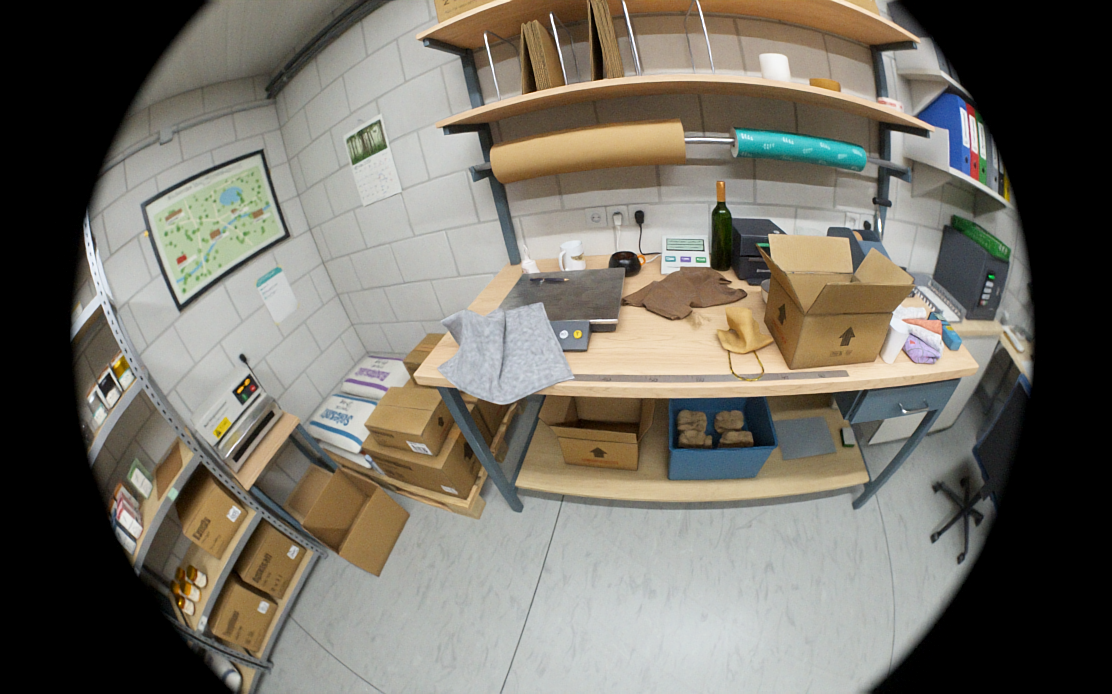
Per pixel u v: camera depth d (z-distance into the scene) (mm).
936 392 410
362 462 1419
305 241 1553
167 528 448
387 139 1148
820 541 798
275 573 798
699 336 733
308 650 610
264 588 696
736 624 672
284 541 927
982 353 463
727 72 721
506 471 1530
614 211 1153
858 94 540
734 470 1012
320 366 1707
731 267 1003
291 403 1462
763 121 784
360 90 1010
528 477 1284
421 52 882
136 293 498
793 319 543
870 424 984
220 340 1019
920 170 526
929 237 677
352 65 926
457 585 1024
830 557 717
